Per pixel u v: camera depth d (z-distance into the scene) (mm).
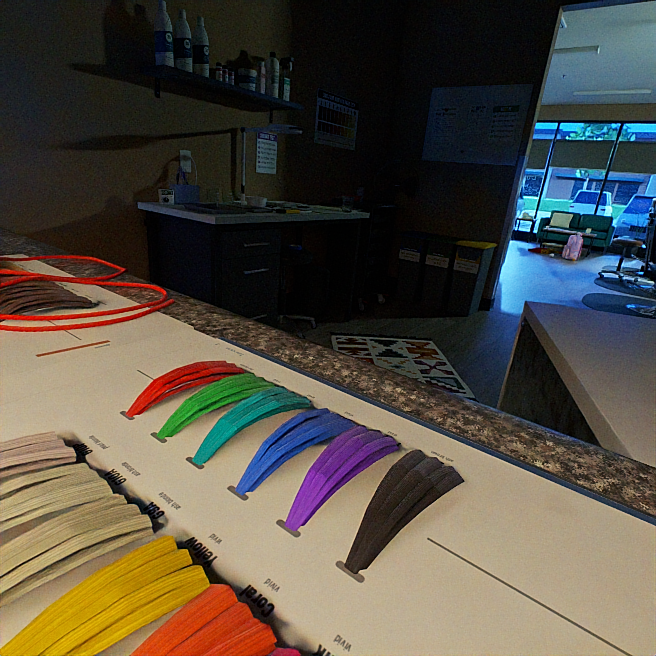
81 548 94
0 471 114
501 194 3478
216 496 122
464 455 152
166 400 169
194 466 134
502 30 3205
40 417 151
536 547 115
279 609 92
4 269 292
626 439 289
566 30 4956
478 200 3597
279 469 136
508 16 3161
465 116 3491
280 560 104
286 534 112
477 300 3598
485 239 3638
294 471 135
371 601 96
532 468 148
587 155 8829
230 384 166
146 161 2127
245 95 2320
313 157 3147
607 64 6035
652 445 285
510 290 4625
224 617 83
